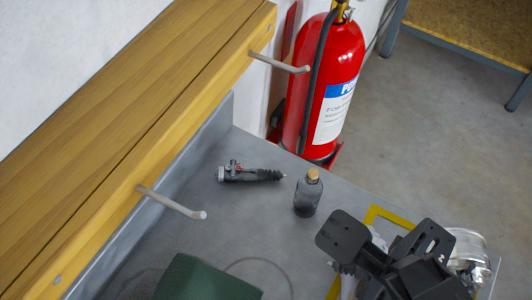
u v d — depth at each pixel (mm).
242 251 743
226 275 713
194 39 565
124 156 470
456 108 2172
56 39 452
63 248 413
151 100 510
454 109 2168
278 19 977
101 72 526
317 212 790
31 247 412
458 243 666
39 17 422
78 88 511
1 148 450
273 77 1119
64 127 483
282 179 821
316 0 1159
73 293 611
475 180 1962
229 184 807
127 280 705
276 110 1246
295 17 1071
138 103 507
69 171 455
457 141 2067
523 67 2015
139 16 552
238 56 568
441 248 555
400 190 1909
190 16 587
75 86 506
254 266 731
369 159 1981
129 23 541
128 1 523
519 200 1924
